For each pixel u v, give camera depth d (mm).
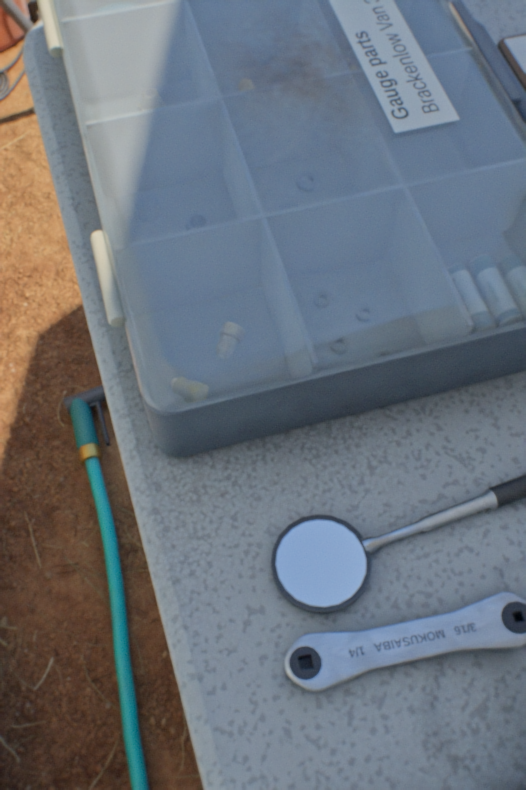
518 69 584
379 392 429
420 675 382
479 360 428
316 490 428
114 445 1258
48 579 1150
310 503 424
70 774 1031
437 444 441
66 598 1141
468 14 516
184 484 430
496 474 432
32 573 1159
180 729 1057
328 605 390
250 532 417
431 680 381
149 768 1033
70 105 572
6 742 1049
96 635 1116
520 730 370
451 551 411
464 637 380
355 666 374
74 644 1111
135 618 1126
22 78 1670
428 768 362
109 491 1221
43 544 1175
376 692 378
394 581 404
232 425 414
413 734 369
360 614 396
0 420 1281
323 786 359
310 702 376
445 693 378
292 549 406
